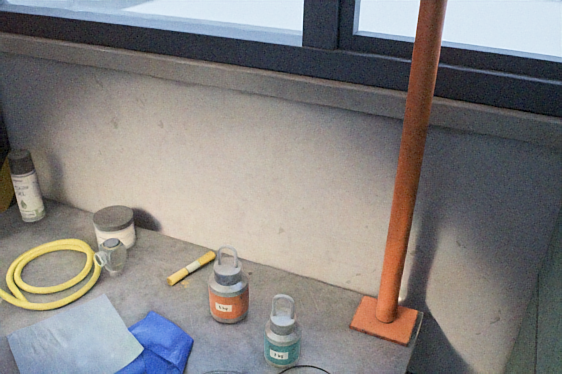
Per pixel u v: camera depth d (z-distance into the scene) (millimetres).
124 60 1220
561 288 755
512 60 905
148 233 1425
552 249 912
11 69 1454
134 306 1176
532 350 866
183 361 1015
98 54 1245
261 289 1232
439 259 1136
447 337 1221
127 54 1209
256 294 1217
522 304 1097
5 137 1580
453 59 948
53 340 1078
